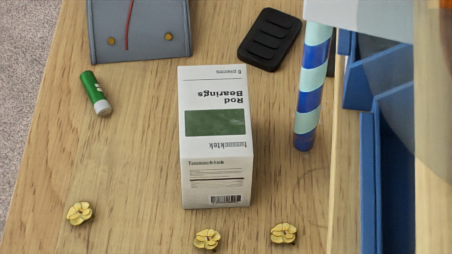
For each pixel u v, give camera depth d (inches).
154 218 33.14
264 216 33.24
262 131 35.23
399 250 18.45
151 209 33.34
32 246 32.47
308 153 34.72
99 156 34.53
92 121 35.39
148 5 36.76
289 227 32.75
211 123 31.35
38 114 35.53
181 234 32.81
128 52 36.77
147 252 32.40
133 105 35.81
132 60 36.93
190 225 33.01
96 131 35.14
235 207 33.43
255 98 36.06
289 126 35.37
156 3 36.80
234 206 33.33
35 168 34.21
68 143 34.83
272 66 36.48
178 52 36.98
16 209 33.26
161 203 33.48
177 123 35.38
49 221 33.02
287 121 35.49
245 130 31.21
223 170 31.32
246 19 38.24
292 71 36.80
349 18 12.69
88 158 34.48
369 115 18.69
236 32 37.85
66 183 33.88
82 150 34.67
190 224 33.03
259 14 37.93
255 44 37.00
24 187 33.77
